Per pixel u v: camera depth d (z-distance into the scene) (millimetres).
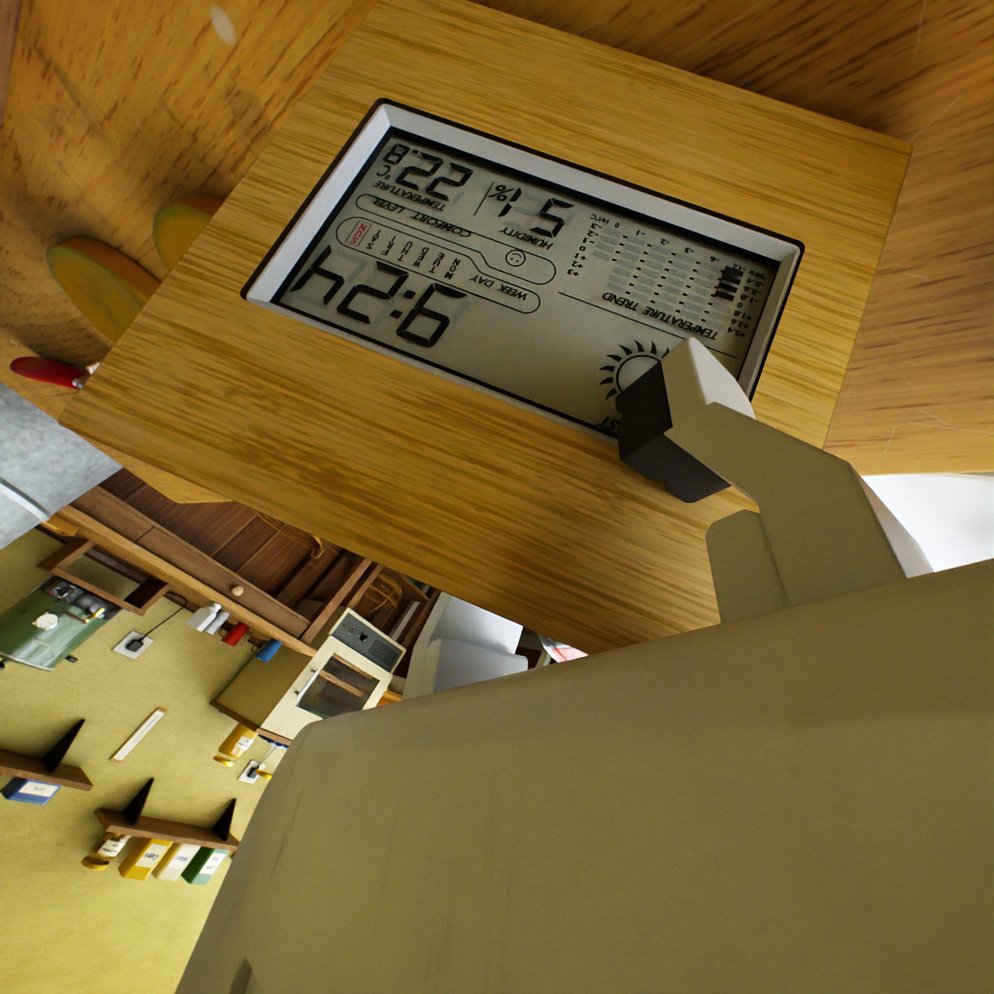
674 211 83
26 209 209
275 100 130
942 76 83
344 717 84
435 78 88
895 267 107
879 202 83
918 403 130
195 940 1764
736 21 86
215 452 69
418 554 66
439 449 70
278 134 84
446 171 90
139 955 1616
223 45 123
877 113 89
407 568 65
